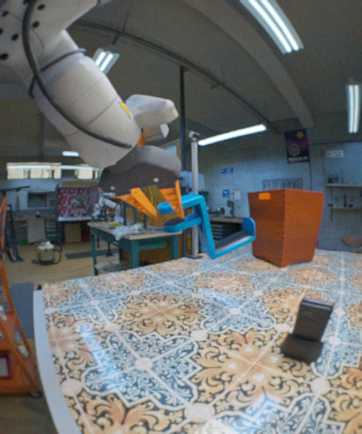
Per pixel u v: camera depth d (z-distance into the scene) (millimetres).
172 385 195
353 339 183
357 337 181
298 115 2304
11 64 62
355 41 491
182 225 356
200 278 646
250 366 219
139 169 212
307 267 648
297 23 728
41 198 5205
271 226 734
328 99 1855
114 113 148
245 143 3817
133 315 400
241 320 366
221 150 4352
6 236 1618
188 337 320
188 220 367
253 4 493
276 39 788
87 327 327
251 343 280
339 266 583
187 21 1053
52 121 129
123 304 450
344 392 84
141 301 474
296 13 600
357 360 128
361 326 204
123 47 1404
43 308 365
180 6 846
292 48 841
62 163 5614
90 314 381
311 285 478
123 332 328
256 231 855
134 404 152
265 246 787
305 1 392
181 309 435
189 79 2150
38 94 102
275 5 442
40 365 180
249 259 851
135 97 201
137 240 1643
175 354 269
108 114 144
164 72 1980
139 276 664
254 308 411
